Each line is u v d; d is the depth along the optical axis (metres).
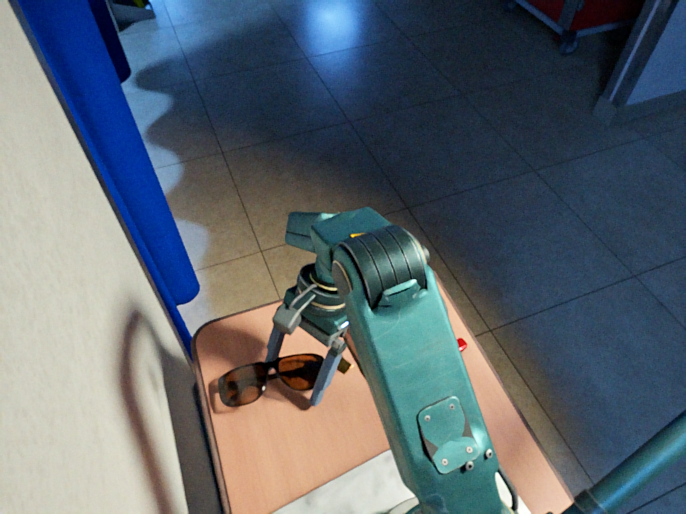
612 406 1.485
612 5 2.492
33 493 0.267
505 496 0.611
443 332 0.372
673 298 1.730
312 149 2.211
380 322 0.360
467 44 2.788
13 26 0.531
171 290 1.400
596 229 1.928
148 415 0.597
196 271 1.785
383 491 0.614
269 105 2.414
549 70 2.628
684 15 1.978
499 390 0.708
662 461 0.443
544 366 1.565
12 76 0.470
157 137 2.255
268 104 2.419
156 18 2.945
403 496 0.610
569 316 1.680
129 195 1.115
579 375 1.547
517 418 0.683
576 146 2.240
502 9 3.051
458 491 0.361
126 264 0.768
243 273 1.782
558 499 0.619
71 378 0.378
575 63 2.674
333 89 2.503
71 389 0.370
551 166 2.154
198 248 1.852
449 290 1.743
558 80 2.570
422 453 0.360
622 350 1.602
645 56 2.067
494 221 1.949
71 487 0.317
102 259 0.611
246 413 0.684
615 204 2.013
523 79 2.575
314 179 2.090
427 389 0.365
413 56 2.704
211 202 2.001
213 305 1.696
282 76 2.572
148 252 1.151
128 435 0.484
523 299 1.722
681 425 0.446
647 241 1.892
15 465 0.257
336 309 0.600
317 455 0.650
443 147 2.227
